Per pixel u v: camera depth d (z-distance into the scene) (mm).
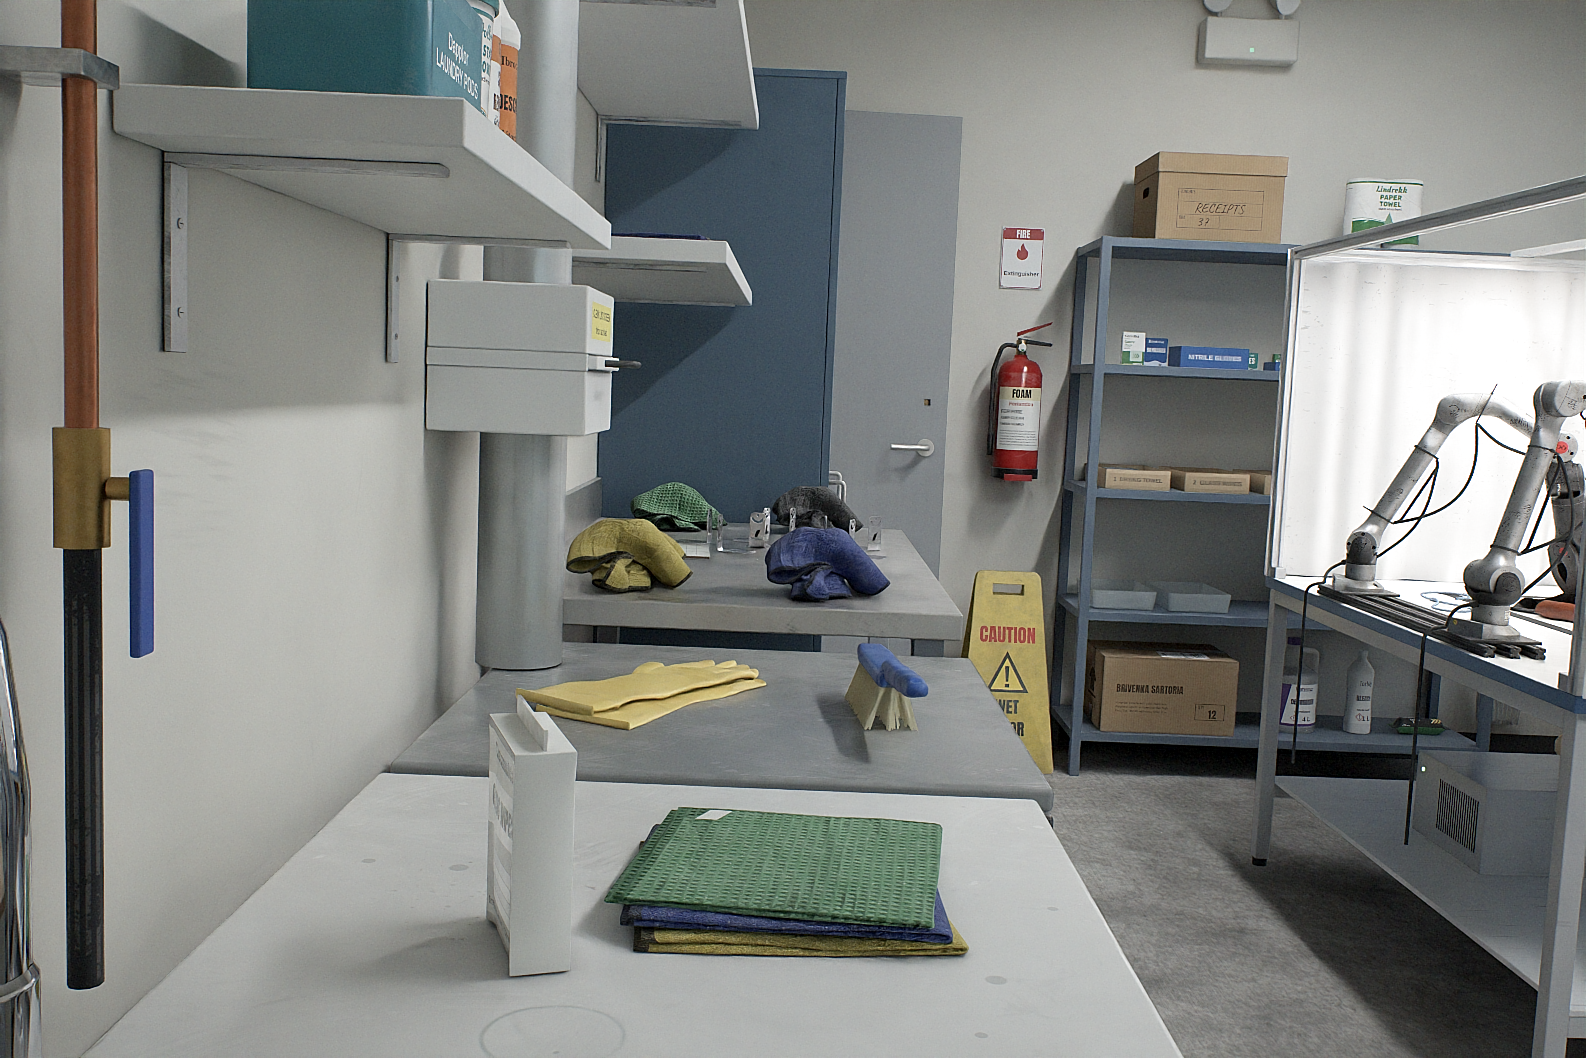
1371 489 3755
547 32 1590
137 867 910
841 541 1996
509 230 1317
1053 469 4885
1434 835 3249
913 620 1881
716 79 2394
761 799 1190
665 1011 786
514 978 820
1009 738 1434
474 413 1565
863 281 4480
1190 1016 2836
